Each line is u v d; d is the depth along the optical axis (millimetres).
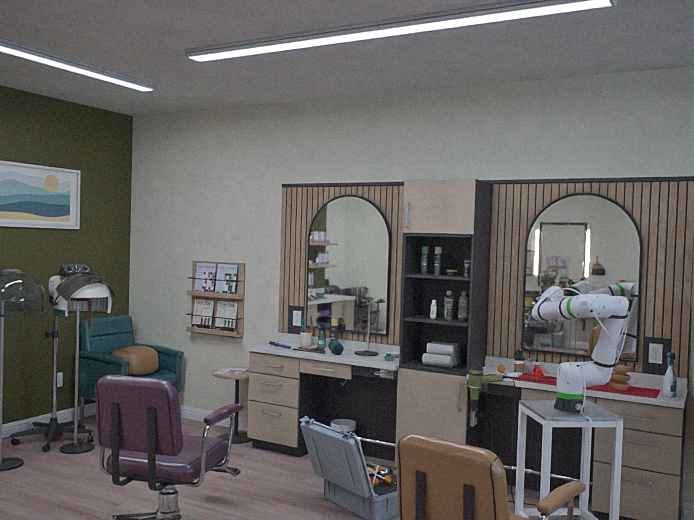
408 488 2564
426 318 4623
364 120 5139
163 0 3203
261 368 5144
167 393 3176
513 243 4565
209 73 4601
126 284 6358
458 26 3310
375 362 4664
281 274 5500
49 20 3558
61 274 5036
